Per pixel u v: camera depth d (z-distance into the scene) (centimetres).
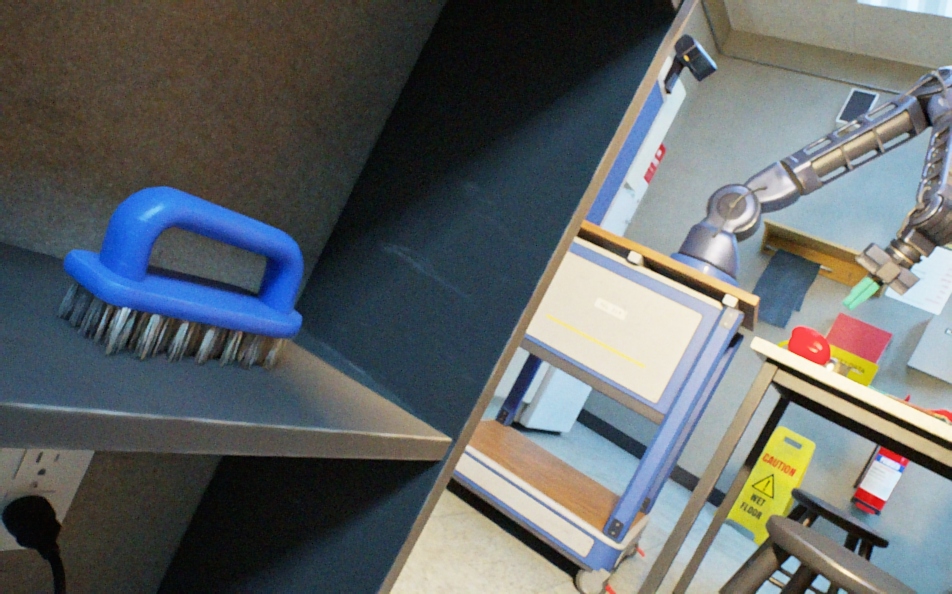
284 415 35.4
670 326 162.6
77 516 51.5
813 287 388.0
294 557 53.4
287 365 44.9
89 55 38.6
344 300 56.4
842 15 374.8
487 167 51.5
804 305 388.6
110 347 30.5
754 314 166.8
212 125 46.4
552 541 164.5
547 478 185.5
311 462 54.6
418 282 52.6
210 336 36.6
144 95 42.0
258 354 41.2
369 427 40.9
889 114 156.3
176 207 31.9
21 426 23.3
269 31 46.6
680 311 162.2
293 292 41.9
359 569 49.9
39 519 45.0
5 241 39.4
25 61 36.3
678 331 161.7
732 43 444.8
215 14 43.2
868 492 339.2
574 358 171.4
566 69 49.5
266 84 48.2
